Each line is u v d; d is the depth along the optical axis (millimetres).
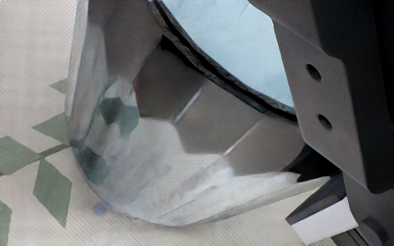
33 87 295
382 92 101
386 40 96
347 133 105
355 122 101
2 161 285
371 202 127
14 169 286
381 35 96
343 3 88
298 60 103
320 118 109
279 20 94
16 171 286
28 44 299
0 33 297
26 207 283
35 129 291
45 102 295
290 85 110
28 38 300
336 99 101
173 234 294
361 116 101
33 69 297
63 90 298
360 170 109
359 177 110
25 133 290
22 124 291
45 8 304
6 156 286
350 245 163
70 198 288
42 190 286
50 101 296
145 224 292
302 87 107
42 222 283
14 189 284
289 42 102
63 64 301
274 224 305
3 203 281
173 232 294
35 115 293
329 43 90
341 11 89
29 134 290
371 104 101
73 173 291
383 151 108
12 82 294
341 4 88
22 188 284
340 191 140
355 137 104
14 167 286
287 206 308
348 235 161
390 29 94
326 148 113
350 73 95
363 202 129
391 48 96
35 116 293
